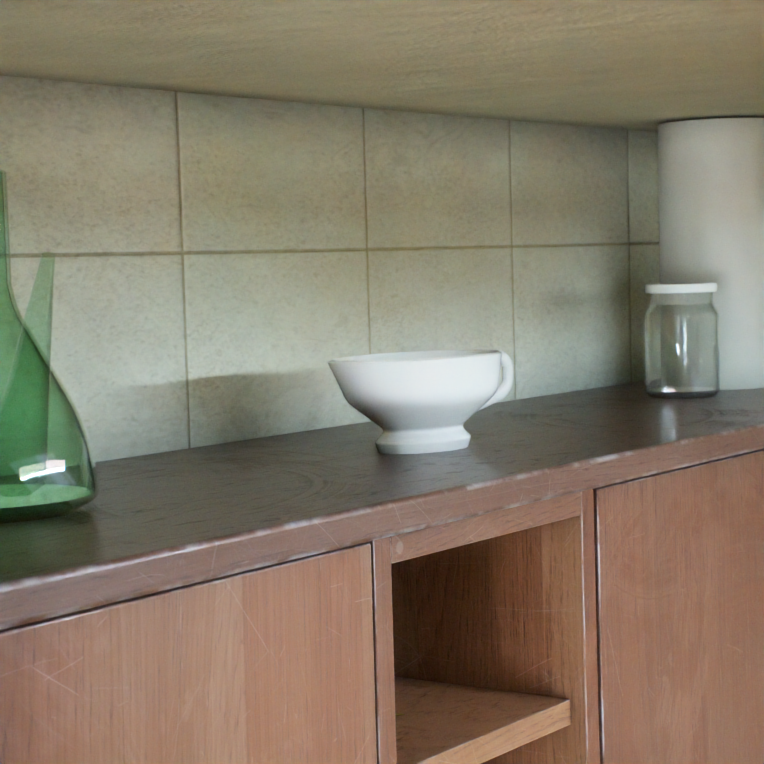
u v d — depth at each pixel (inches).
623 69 54.99
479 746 48.89
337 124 64.69
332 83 56.53
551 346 76.89
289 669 41.51
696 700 58.21
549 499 50.71
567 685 52.84
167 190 57.64
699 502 58.21
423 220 69.10
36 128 53.16
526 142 74.98
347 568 43.22
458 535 47.04
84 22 41.23
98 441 55.36
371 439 59.33
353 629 43.45
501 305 73.66
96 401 55.26
